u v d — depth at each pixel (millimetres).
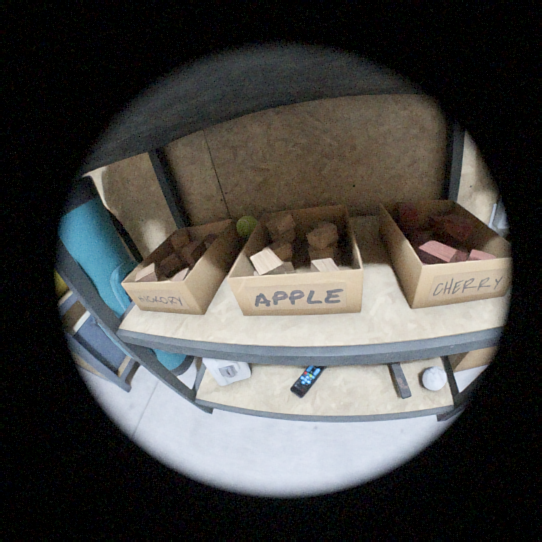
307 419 523
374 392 539
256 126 505
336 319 318
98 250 508
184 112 242
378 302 325
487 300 260
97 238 502
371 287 356
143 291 378
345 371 621
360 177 550
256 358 308
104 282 543
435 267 244
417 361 574
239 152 557
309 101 445
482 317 241
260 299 330
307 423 625
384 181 543
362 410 505
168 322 384
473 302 267
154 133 303
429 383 463
